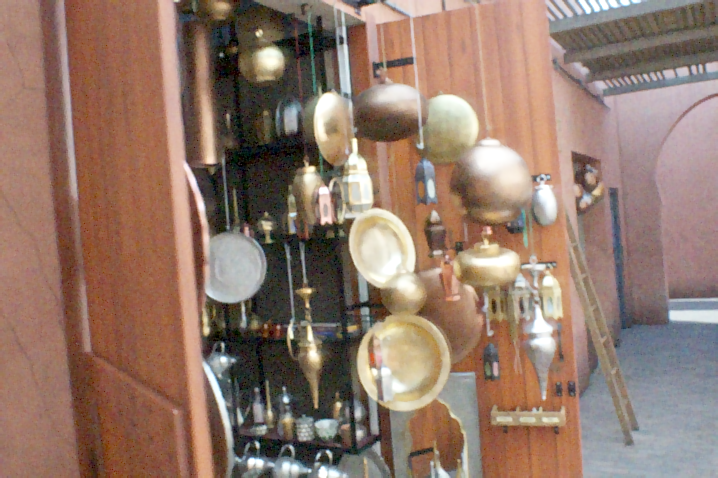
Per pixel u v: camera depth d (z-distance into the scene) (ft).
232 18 9.454
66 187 4.932
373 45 9.577
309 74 10.022
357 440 9.412
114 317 4.101
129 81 3.362
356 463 9.743
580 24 17.619
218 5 9.176
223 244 9.682
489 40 8.893
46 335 4.710
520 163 7.708
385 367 8.523
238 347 11.059
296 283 10.352
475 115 8.979
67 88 4.991
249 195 10.761
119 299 3.935
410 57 9.292
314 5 8.582
